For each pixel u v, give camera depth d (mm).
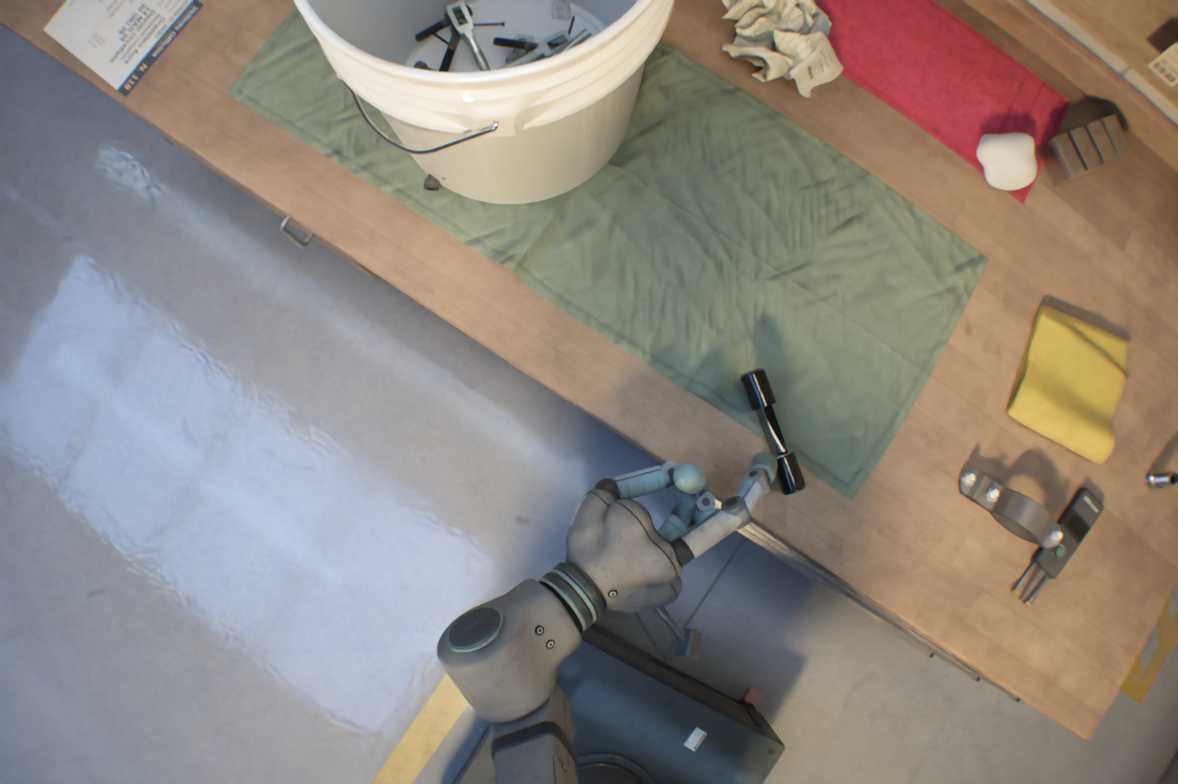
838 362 932
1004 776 1752
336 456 1834
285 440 1838
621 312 940
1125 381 905
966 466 922
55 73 1925
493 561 1812
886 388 929
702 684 1701
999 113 953
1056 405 887
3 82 1928
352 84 678
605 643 1614
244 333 1858
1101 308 934
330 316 1858
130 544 1823
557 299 942
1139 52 823
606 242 943
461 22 948
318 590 1811
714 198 949
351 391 1844
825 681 1781
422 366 1846
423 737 1782
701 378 925
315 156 960
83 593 1815
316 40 972
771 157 952
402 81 615
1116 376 905
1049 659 901
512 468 1827
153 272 1873
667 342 936
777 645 1789
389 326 1854
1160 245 940
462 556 1813
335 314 1858
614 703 1491
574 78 639
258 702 1792
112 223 1885
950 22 964
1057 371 905
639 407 932
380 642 1800
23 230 1890
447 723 1784
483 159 785
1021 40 955
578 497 1820
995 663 903
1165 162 947
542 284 943
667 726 1486
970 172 949
